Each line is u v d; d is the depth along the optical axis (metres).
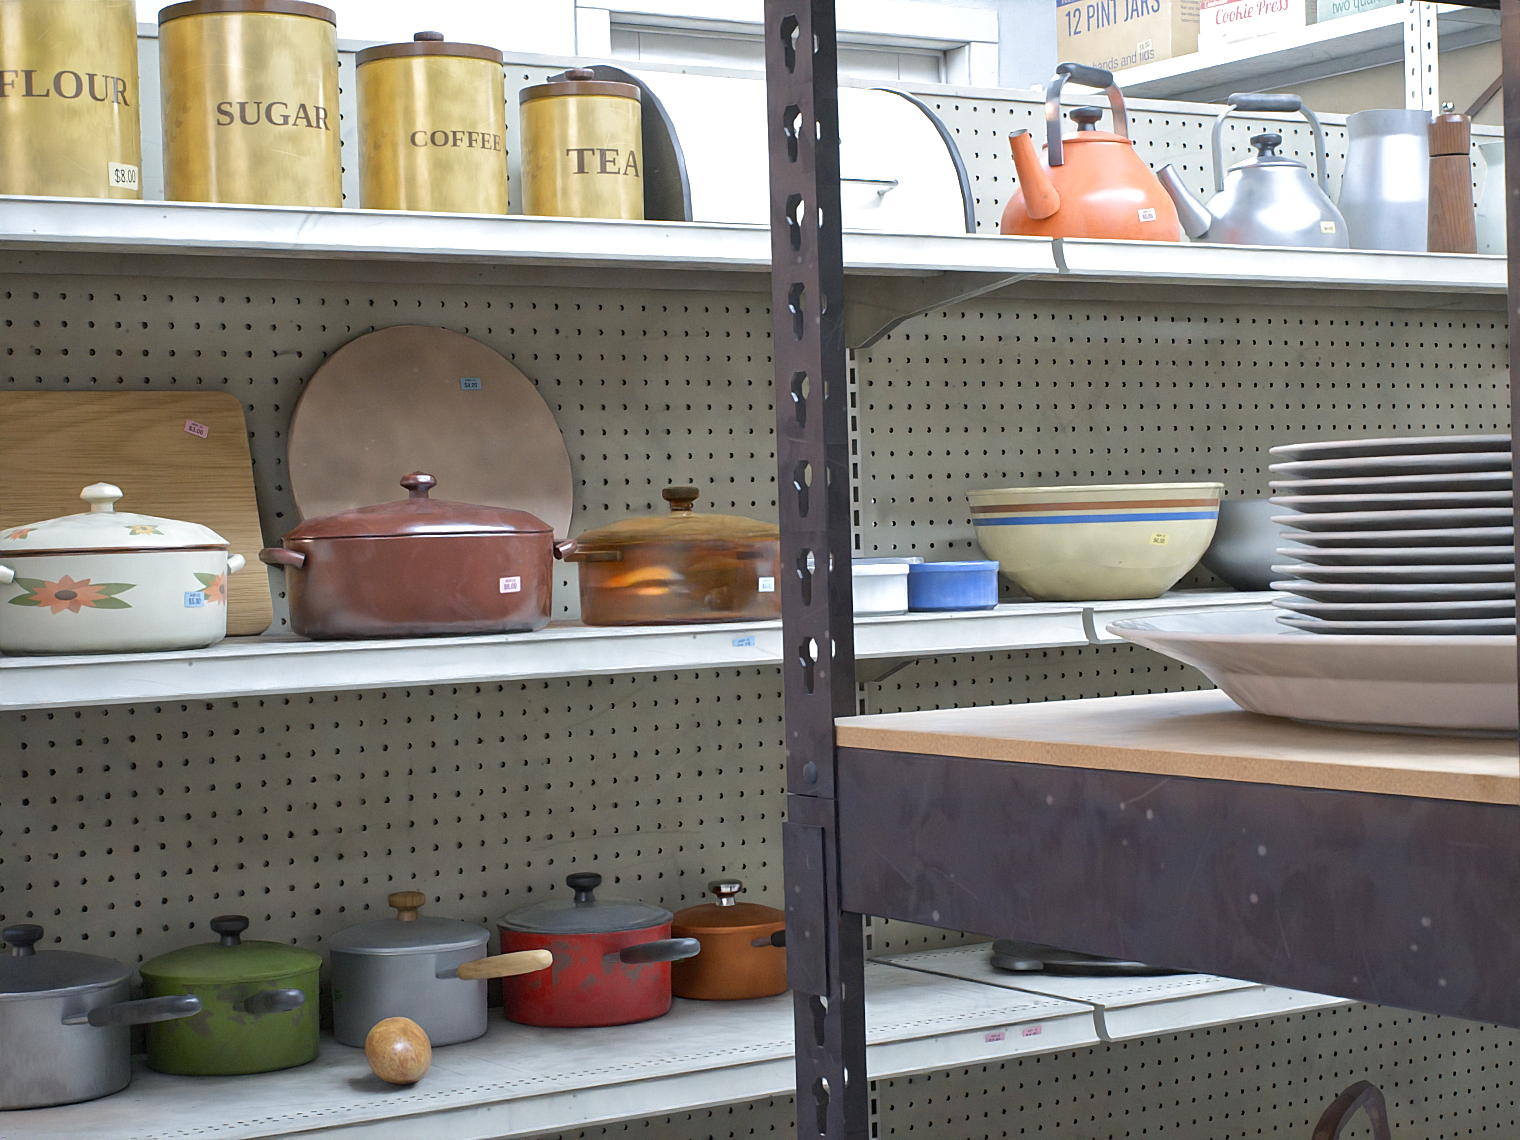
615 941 2.620
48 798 2.522
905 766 1.143
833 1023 1.191
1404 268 2.922
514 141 2.779
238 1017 2.431
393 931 2.558
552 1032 2.604
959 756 1.113
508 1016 2.664
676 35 5.498
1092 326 3.180
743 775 2.925
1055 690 3.151
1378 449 1.072
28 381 2.512
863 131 2.680
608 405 2.837
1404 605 1.060
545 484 2.745
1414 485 1.063
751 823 2.930
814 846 1.196
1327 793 0.938
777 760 2.948
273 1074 2.438
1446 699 0.998
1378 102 5.308
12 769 2.504
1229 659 1.066
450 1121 2.290
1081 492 2.784
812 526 1.191
